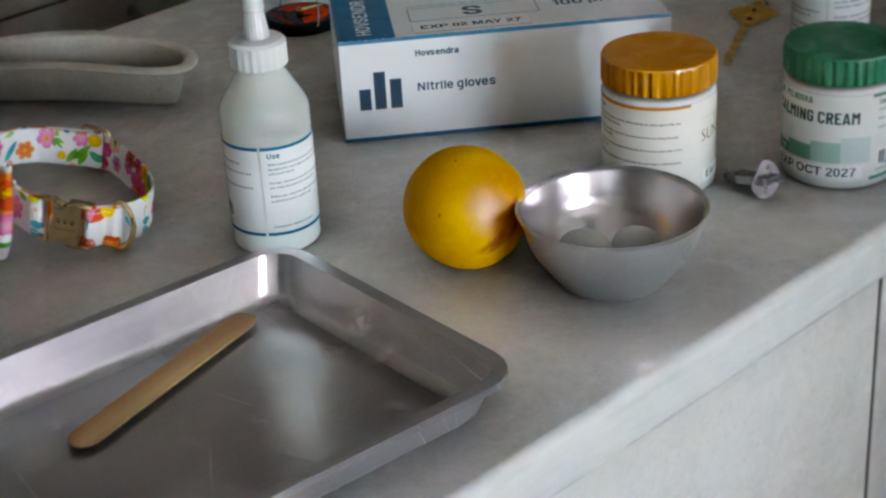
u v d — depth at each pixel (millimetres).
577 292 978
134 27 1447
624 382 902
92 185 1164
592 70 1198
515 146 1183
